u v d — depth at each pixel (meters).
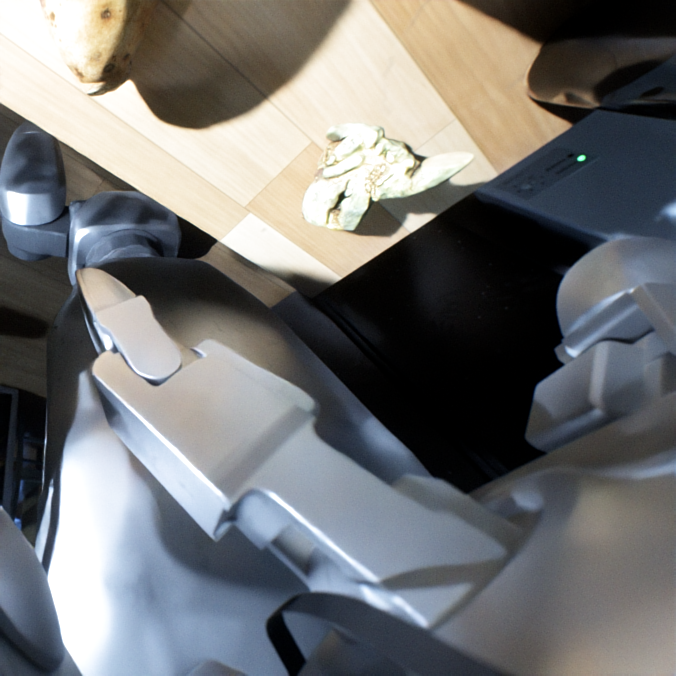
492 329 0.817
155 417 0.058
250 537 0.060
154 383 0.065
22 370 1.815
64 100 0.144
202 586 0.111
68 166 1.016
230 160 0.162
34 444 2.539
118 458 0.142
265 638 0.104
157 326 0.073
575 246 0.916
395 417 0.917
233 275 1.326
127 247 0.329
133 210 0.355
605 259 0.087
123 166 0.165
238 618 0.107
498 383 0.779
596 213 0.812
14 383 1.911
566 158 0.883
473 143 0.157
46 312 1.483
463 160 0.124
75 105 0.146
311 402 0.054
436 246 0.968
